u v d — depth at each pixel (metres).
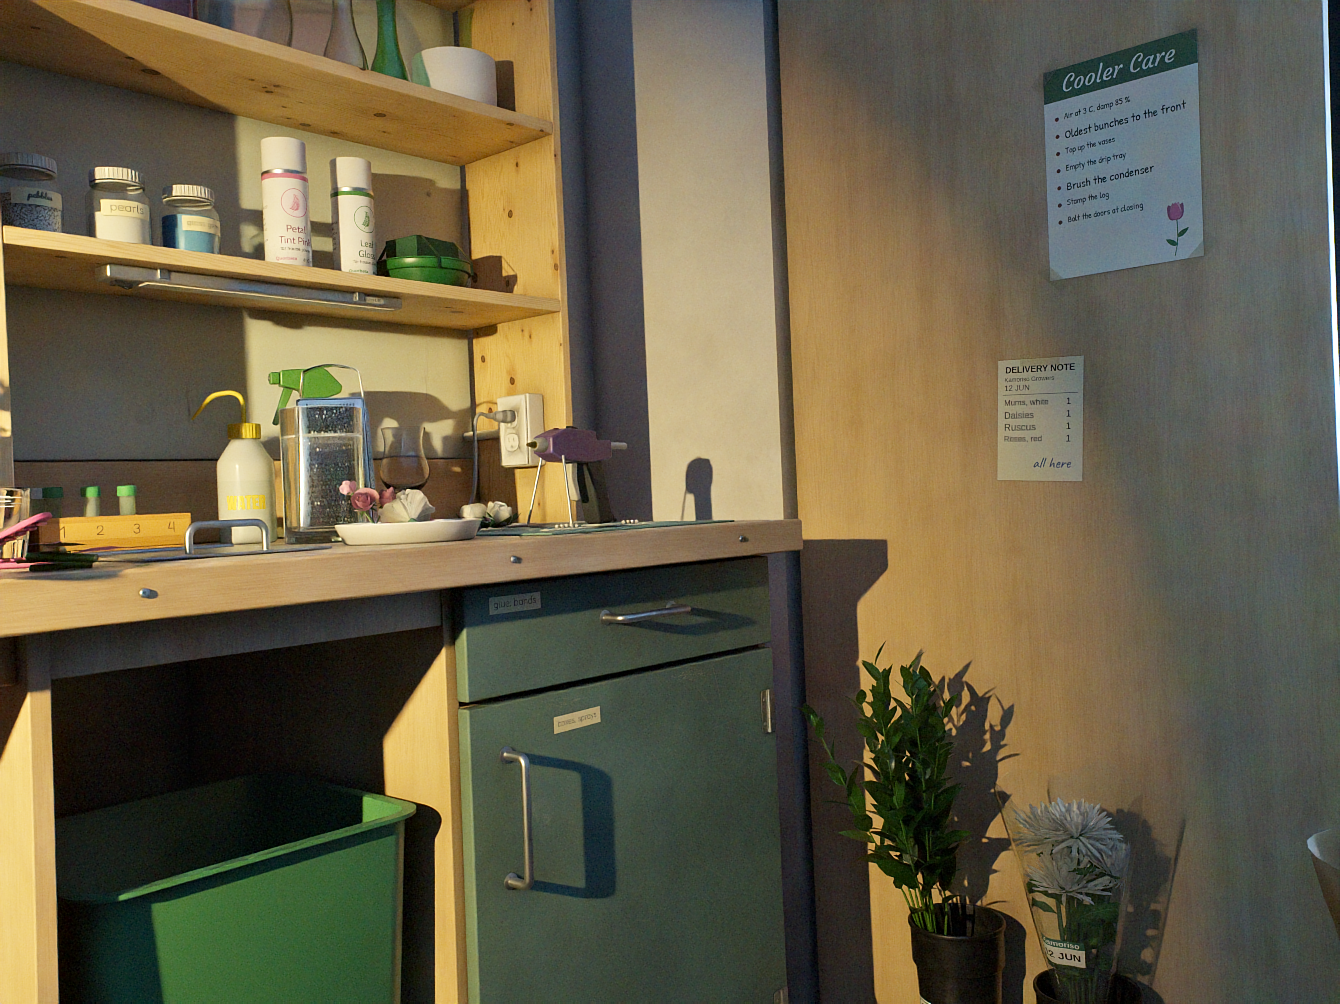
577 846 1.376
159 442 1.664
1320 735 1.486
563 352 1.912
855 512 1.939
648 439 2.226
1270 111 1.506
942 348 1.823
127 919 1.029
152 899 1.045
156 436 1.661
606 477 2.306
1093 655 1.676
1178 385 1.588
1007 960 1.780
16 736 0.965
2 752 0.987
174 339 1.685
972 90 1.780
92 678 1.583
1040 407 1.718
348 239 1.723
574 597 1.385
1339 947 1.481
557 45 2.281
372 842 1.211
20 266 1.423
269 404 1.789
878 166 1.893
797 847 2.014
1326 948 1.490
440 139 1.916
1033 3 1.713
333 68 1.613
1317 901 1.495
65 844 1.291
